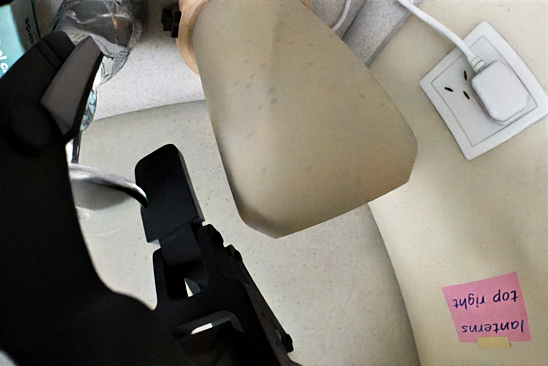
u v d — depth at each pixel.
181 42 0.116
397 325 0.179
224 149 0.079
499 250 0.093
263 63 0.064
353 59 0.066
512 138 0.077
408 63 0.141
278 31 0.066
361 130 0.051
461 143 0.113
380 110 0.055
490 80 0.068
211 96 0.085
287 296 0.163
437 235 0.152
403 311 0.189
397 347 0.166
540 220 0.061
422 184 0.162
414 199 0.173
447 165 0.135
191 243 0.058
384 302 0.187
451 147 0.128
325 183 0.053
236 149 0.070
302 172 0.053
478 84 0.076
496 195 0.096
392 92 0.168
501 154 0.088
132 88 0.157
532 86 0.051
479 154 0.101
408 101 0.155
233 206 0.182
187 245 0.058
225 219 0.175
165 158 0.072
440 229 0.148
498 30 0.060
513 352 0.056
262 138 0.061
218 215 0.175
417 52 0.129
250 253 0.170
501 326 0.077
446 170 0.136
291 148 0.055
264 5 0.074
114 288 0.118
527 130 0.065
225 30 0.077
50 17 0.057
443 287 0.144
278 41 0.065
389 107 0.058
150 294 0.128
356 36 0.170
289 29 0.066
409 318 0.185
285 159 0.056
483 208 0.107
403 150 0.054
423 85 0.130
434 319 0.151
